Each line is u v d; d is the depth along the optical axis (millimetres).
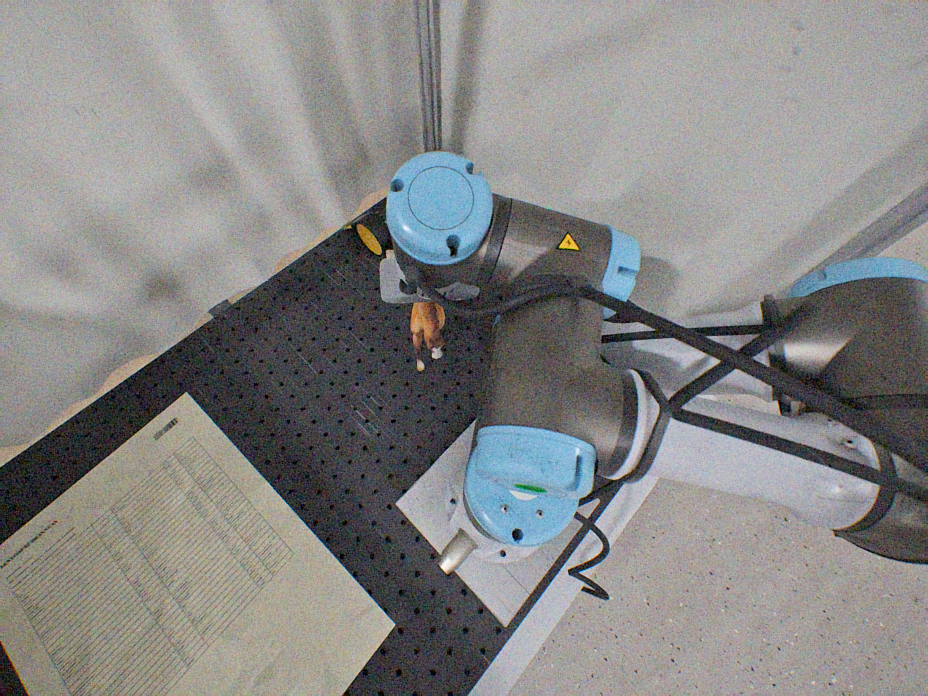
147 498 511
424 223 223
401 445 540
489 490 304
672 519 1275
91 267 466
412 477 521
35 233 409
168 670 432
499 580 454
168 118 431
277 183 578
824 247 417
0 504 508
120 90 383
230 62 446
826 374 251
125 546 486
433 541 472
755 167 400
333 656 437
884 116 317
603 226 260
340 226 1515
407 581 469
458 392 573
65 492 514
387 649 440
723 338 289
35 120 360
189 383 581
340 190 661
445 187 226
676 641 1133
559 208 634
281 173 575
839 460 179
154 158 438
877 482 177
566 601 462
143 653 439
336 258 682
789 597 1180
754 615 1160
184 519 499
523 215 246
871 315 244
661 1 371
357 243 697
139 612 456
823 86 329
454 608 457
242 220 574
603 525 498
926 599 1177
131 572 474
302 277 665
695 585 1194
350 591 464
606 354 333
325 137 582
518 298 226
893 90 304
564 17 450
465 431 530
